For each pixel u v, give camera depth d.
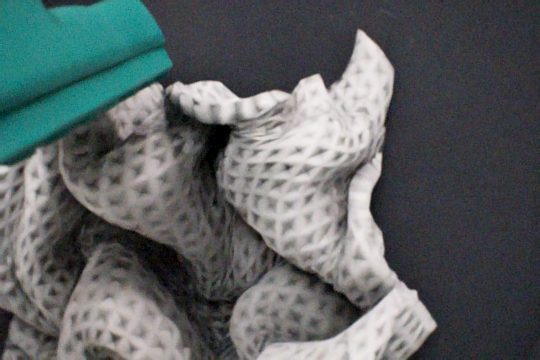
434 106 0.140
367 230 0.122
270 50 0.148
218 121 0.122
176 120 0.132
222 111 0.121
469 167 0.141
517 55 0.133
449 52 0.137
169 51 0.155
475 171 0.141
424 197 0.145
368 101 0.134
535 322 0.144
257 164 0.124
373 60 0.138
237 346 0.139
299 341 0.139
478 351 0.149
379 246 0.134
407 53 0.140
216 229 0.147
